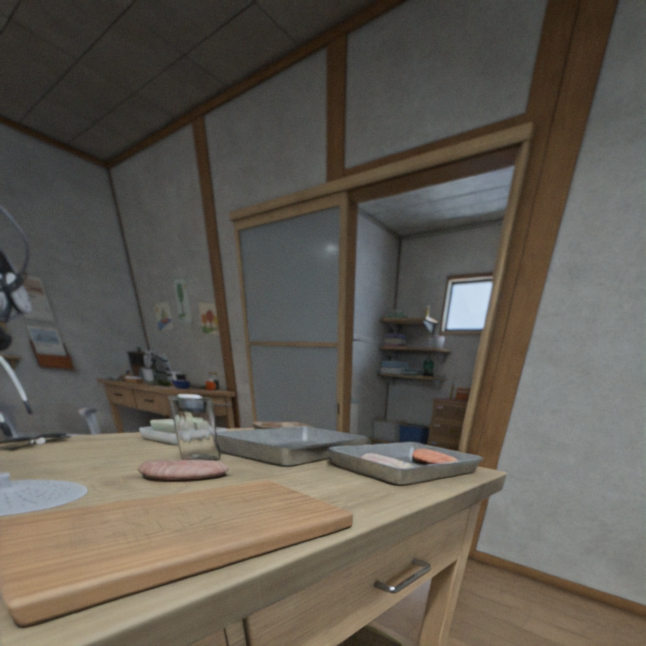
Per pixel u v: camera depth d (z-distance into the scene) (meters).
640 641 1.709
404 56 1.621
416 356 4.513
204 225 2.711
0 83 2.281
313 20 1.704
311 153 2.032
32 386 3.251
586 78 1.322
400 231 3.946
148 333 3.729
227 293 2.837
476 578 2.156
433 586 0.886
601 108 1.335
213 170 2.473
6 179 2.726
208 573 0.284
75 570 0.235
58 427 3.498
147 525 0.310
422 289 4.167
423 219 3.617
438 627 0.929
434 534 0.639
